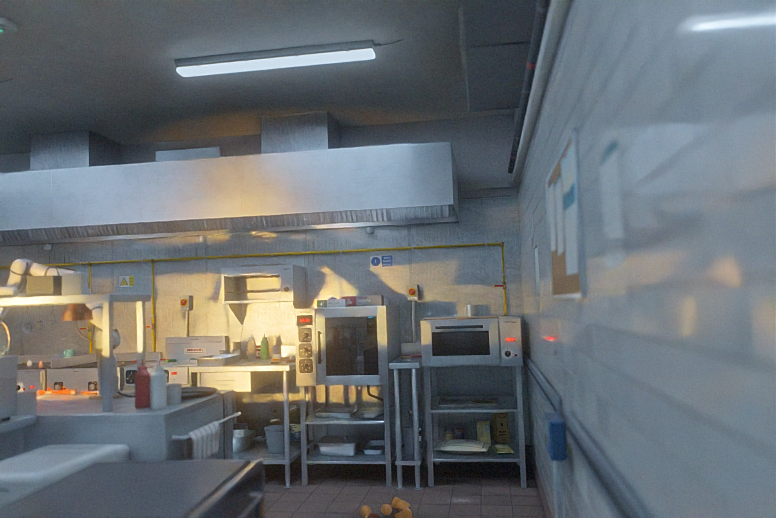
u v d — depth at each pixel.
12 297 2.787
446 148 4.263
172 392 2.835
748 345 0.743
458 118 5.277
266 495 4.377
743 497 0.777
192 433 2.720
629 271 1.331
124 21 3.309
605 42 1.467
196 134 5.490
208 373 4.684
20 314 5.787
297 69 4.064
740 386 0.772
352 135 5.414
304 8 3.235
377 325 4.540
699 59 0.862
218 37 3.545
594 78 1.623
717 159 0.813
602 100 1.532
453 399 4.859
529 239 4.083
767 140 0.670
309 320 4.615
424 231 5.253
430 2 3.216
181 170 4.557
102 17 3.256
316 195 4.384
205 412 2.981
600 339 1.706
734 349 0.786
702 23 0.844
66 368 4.950
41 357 5.689
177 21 3.331
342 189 4.358
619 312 1.450
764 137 0.677
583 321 1.988
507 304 5.105
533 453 4.626
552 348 2.960
